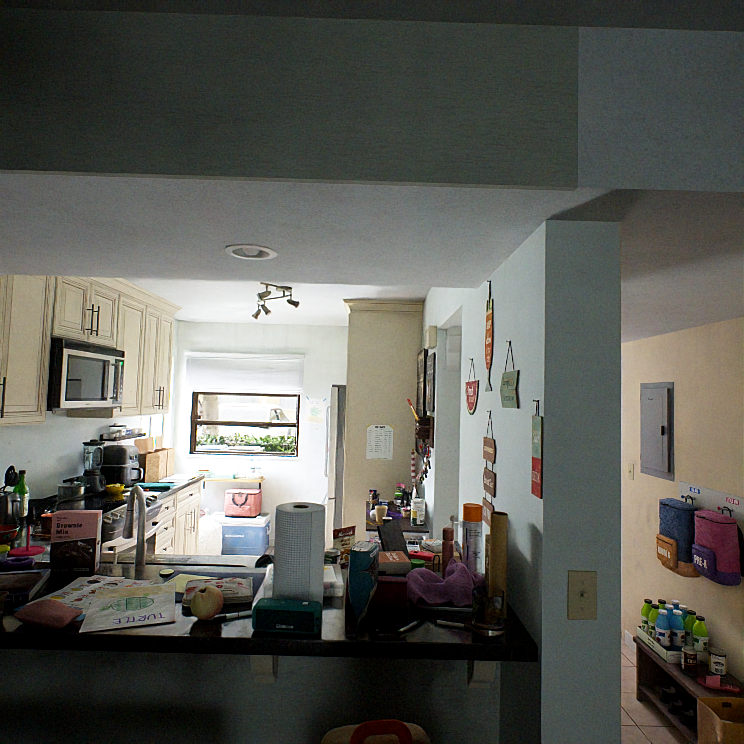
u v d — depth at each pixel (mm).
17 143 1090
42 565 1723
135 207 1288
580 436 1263
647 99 1106
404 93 1103
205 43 1106
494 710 1590
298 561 1363
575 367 1272
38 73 1099
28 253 1753
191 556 2355
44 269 1980
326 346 5837
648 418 3371
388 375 4281
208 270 1922
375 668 1595
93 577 1615
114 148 1091
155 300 4363
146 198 1226
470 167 1095
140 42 1105
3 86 1097
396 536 2014
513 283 1571
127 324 3913
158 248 1648
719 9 1056
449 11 1082
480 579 1561
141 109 1096
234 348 5827
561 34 1113
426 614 1416
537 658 1251
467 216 1285
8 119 1093
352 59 1106
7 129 1092
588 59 1111
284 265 1817
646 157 1099
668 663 2656
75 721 1579
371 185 1115
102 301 3542
